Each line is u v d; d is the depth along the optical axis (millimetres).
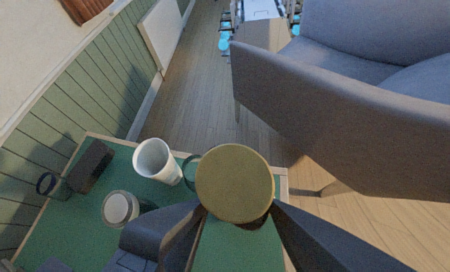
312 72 429
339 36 643
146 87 1597
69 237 414
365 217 583
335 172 495
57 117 824
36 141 723
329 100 393
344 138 400
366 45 570
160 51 1667
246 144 1023
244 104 887
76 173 520
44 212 505
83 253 370
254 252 257
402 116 287
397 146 315
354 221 585
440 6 464
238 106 998
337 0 627
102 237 386
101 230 400
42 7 742
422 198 348
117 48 1235
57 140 819
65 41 867
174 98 1593
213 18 2393
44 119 762
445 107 280
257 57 591
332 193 581
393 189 374
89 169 511
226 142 1093
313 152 550
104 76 1122
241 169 82
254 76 666
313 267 56
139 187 452
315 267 56
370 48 564
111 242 369
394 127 301
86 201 481
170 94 1654
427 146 288
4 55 610
